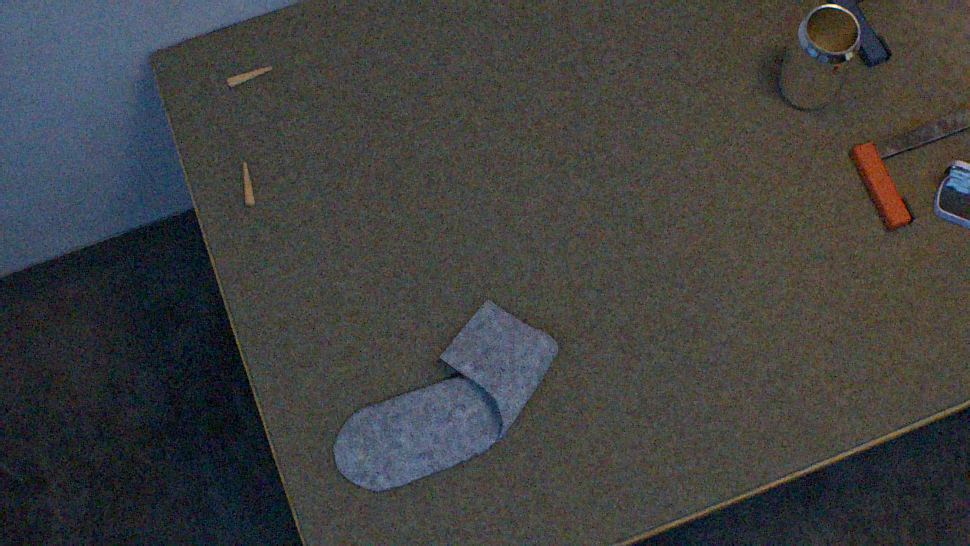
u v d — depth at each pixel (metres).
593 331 1.272
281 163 1.335
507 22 1.390
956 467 1.746
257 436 1.765
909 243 1.303
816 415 1.242
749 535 1.717
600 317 1.277
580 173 1.330
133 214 1.729
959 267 1.294
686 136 1.344
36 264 1.746
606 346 1.267
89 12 1.285
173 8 1.335
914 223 1.310
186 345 1.809
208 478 1.745
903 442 1.759
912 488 1.737
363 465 1.219
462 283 1.290
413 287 1.288
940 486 1.737
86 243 1.755
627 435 1.237
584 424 1.241
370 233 1.308
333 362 1.262
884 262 1.296
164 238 1.824
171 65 1.375
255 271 1.294
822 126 1.348
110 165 1.586
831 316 1.277
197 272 1.846
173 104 1.359
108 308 1.828
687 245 1.303
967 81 1.367
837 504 1.730
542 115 1.352
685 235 1.306
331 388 1.253
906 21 1.392
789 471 1.224
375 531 1.206
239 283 1.290
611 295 1.285
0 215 1.592
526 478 1.223
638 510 1.212
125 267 1.849
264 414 1.246
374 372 1.259
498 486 1.221
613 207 1.317
